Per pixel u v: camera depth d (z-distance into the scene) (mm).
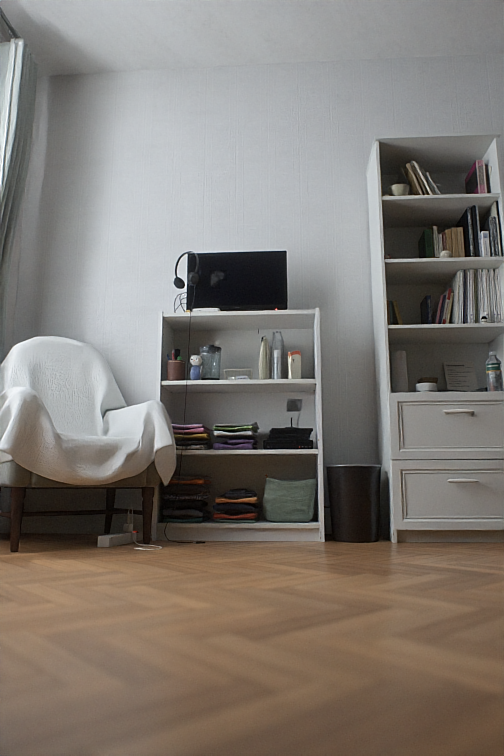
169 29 3033
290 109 3224
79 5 2872
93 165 3246
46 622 1047
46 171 3261
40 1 2844
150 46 3154
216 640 932
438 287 2945
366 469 2474
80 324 3076
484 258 2628
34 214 3216
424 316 2839
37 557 1949
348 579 1518
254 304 2808
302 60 3263
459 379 2818
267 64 3288
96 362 2821
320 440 2556
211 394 2910
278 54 3217
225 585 1432
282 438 2634
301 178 3141
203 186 3174
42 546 2281
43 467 2131
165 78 3318
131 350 3029
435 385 2579
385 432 2602
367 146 3149
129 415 2543
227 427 2724
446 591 1343
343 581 1487
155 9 2901
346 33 3061
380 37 3088
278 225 3100
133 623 1044
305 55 3224
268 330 2950
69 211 3204
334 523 2504
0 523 2894
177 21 2980
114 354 3031
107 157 3249
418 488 2448
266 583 1461
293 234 3084
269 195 3136
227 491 2816
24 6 2873
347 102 3207
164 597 1281
